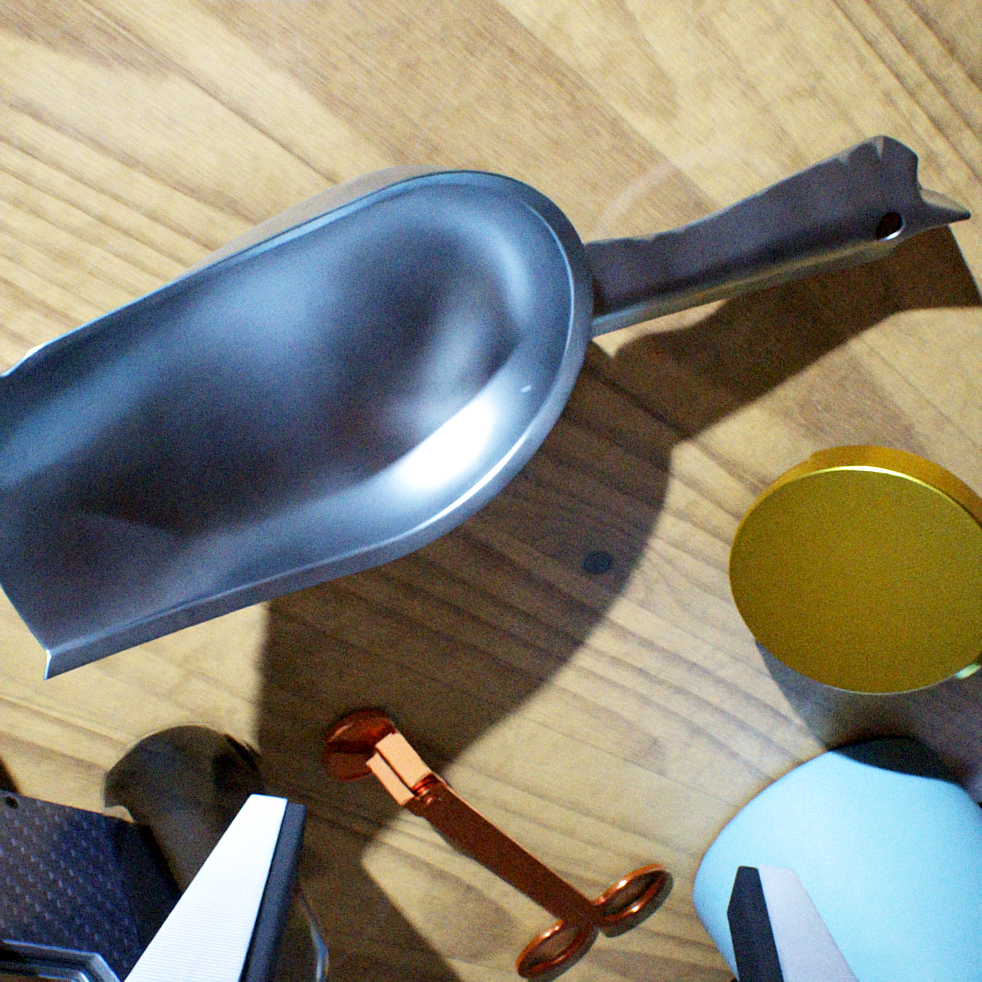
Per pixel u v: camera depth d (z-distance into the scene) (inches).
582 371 14.32
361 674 15.74
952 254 15.39
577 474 15.18
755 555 16.35
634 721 18.29
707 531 16.58
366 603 15.11
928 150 14.35
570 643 16.84
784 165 13.74
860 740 20.77
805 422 16.10
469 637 16.07
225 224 11.80
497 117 12.19
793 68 13.09
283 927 5.21
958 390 16.82
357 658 15.56
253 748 15.78
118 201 11.31
